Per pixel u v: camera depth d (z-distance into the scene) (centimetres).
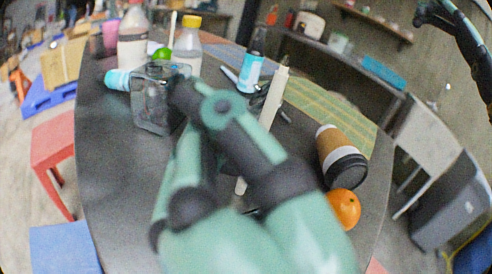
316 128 35.4
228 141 5.2
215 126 5.3
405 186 138.2
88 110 22.9
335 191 17.4
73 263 20.7
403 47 106.2
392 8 96.9
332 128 26.3
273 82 11.8
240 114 5.3
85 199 13.1
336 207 16.0
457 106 76.6
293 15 165.1
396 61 117.1
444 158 68.0
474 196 39.9
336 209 15.9
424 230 80.6
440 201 75.3
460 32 5.4
